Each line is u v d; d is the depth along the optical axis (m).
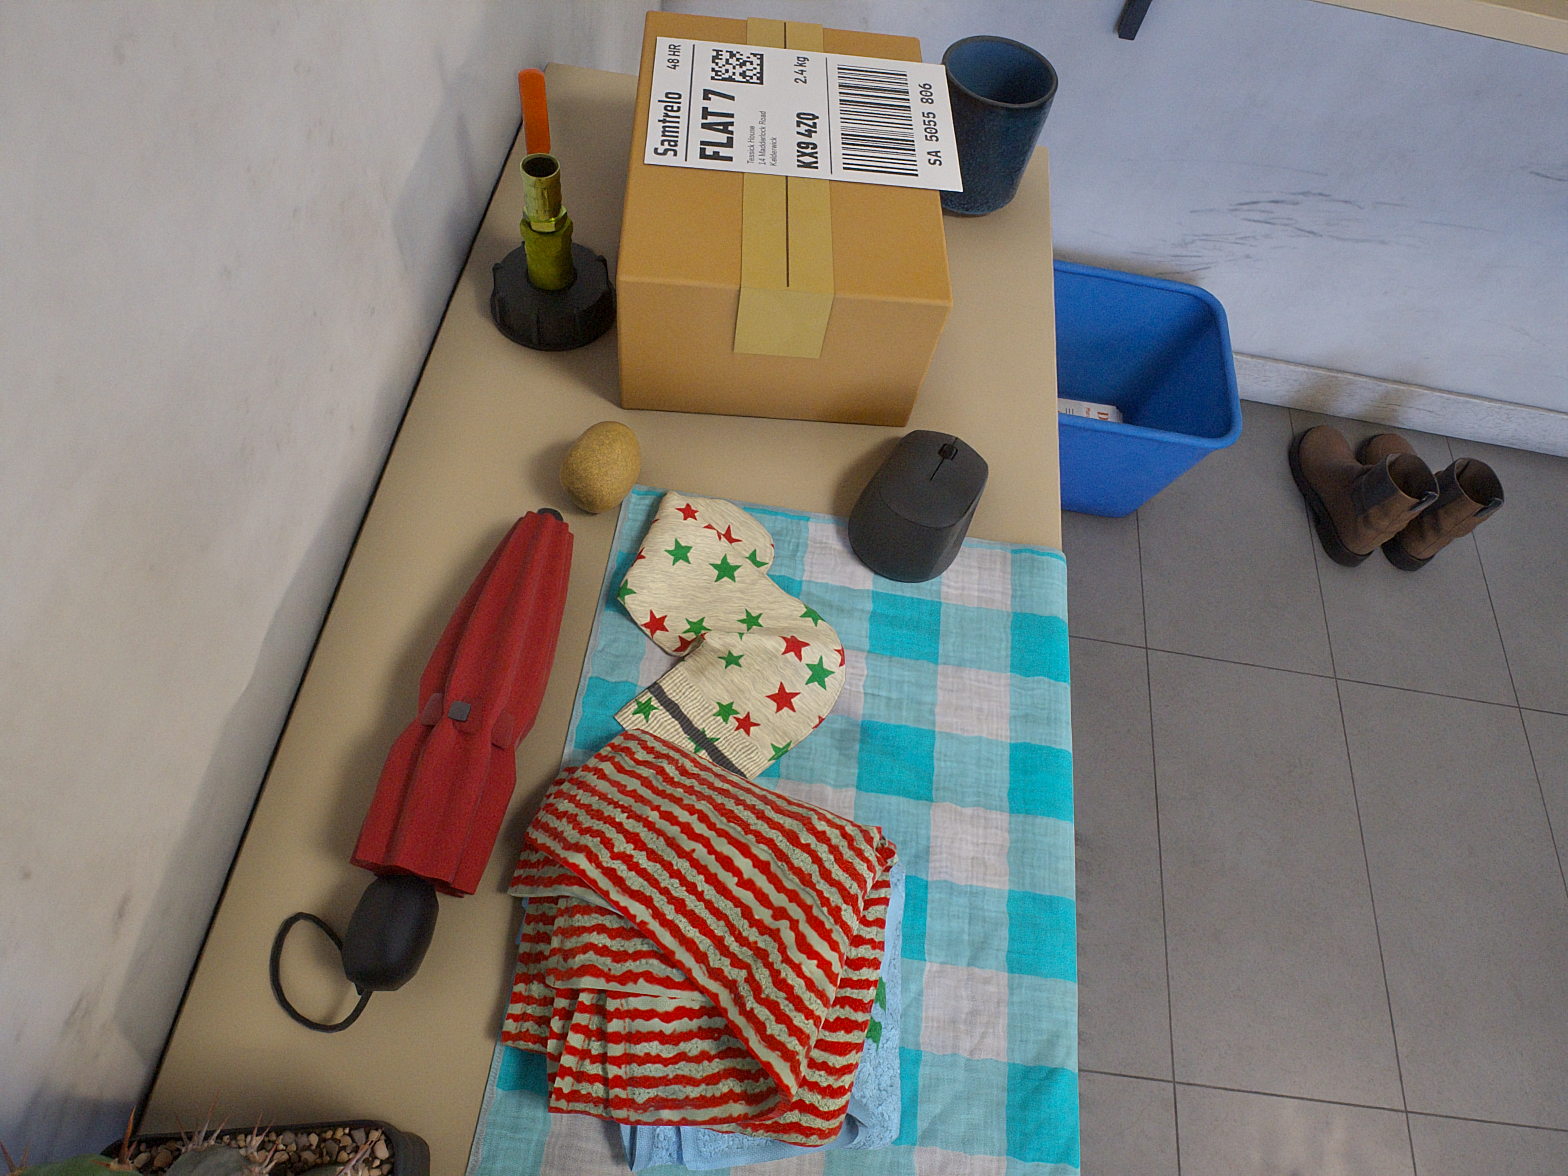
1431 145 1.290
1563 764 1.462
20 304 0.270
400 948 0.400
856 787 0.497
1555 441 1.736
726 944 0.392
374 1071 0.414
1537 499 1.713
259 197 0.385
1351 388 1.688
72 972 0.344
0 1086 0.313
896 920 0.441
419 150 0.541
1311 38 1.189
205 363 0.368
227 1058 0.410
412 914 0.406
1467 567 1.622
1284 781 1.400
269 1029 0.417
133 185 0.309
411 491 0.552
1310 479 1.639
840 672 0.523
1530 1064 1.245
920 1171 0.418
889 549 0.543
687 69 0.585
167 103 0.318
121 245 0.308
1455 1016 1.265
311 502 0.481
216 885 0.444
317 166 0.428
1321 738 1.439
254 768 0.465
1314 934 1.297
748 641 0.502
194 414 0.366
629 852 0.411
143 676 0.361
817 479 0.586
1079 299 1.534
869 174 0.556
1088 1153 1.143
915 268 0.525
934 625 0.546
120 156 0.300
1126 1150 1.149
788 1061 0.366
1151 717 1.426
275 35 0.375
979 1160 0.422
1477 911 1.337
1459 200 1.356
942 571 0.555
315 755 0.476
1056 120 1.331
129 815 0.366
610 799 0.435
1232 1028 1.229
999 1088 0.436
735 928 0.394
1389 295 1.517
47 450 0.291
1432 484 1.467
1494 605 1.591
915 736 0.513
